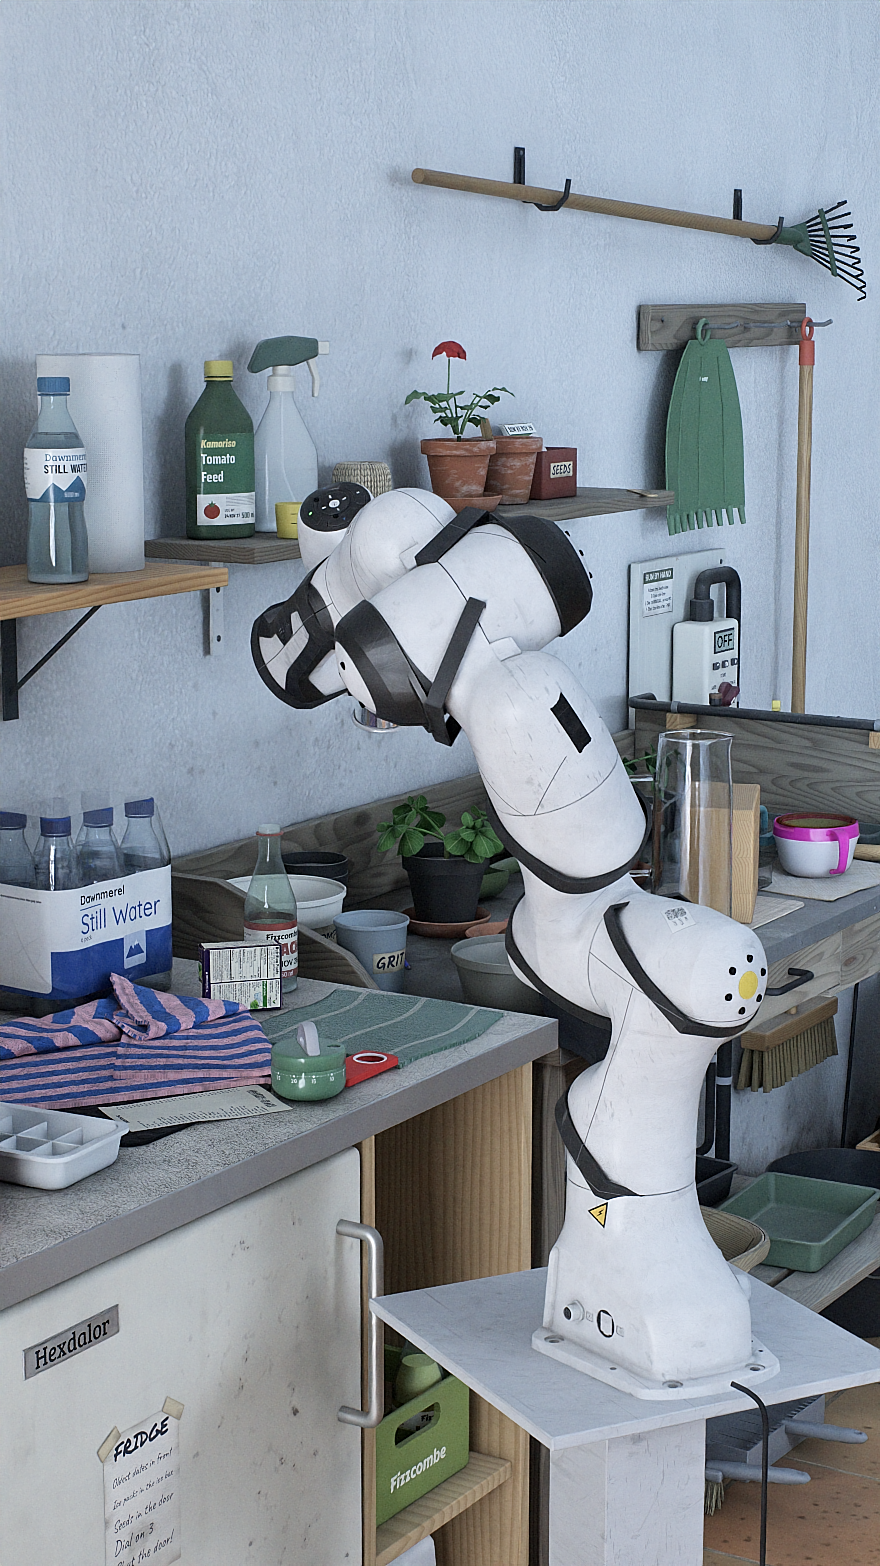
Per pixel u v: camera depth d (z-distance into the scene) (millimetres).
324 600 2395
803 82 4605
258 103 3316
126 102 3108
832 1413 4099
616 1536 2340
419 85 3618
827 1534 3700
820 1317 2400
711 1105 4558
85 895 2871
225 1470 2486
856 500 4972
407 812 3528
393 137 3577
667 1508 2360
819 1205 4063
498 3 3760
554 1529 2419
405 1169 3002
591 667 4179
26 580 2850
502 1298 2445
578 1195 2318
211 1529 2476
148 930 2962
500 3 3764
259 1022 2877
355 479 3427
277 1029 2840
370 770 3676
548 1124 3001
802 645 4662
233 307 3315
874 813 4039
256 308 3356
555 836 2184
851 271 4852
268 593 3435
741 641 4620
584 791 2168
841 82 4734
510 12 3788
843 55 4726
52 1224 2256
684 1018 2209
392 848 3671
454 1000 3122
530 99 3857
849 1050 4827
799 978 3484
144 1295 2355
